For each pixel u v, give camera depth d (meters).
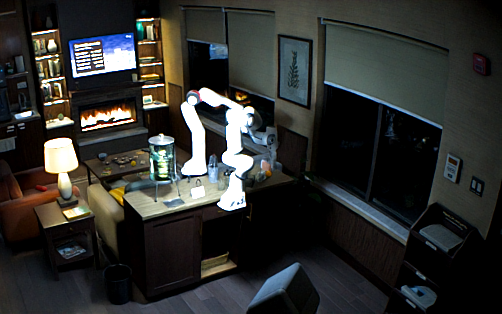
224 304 3.487
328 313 3.212
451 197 2.346
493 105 1.712
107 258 4.238
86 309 3.649
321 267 3.710
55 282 4.013
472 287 2.333
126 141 6.465
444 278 2.289
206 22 4.817
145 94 6.567
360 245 3.462
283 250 4.004
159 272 3.458
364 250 3.425
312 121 3.624
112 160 5.187
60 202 3.958
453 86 2.009
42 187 4.673
